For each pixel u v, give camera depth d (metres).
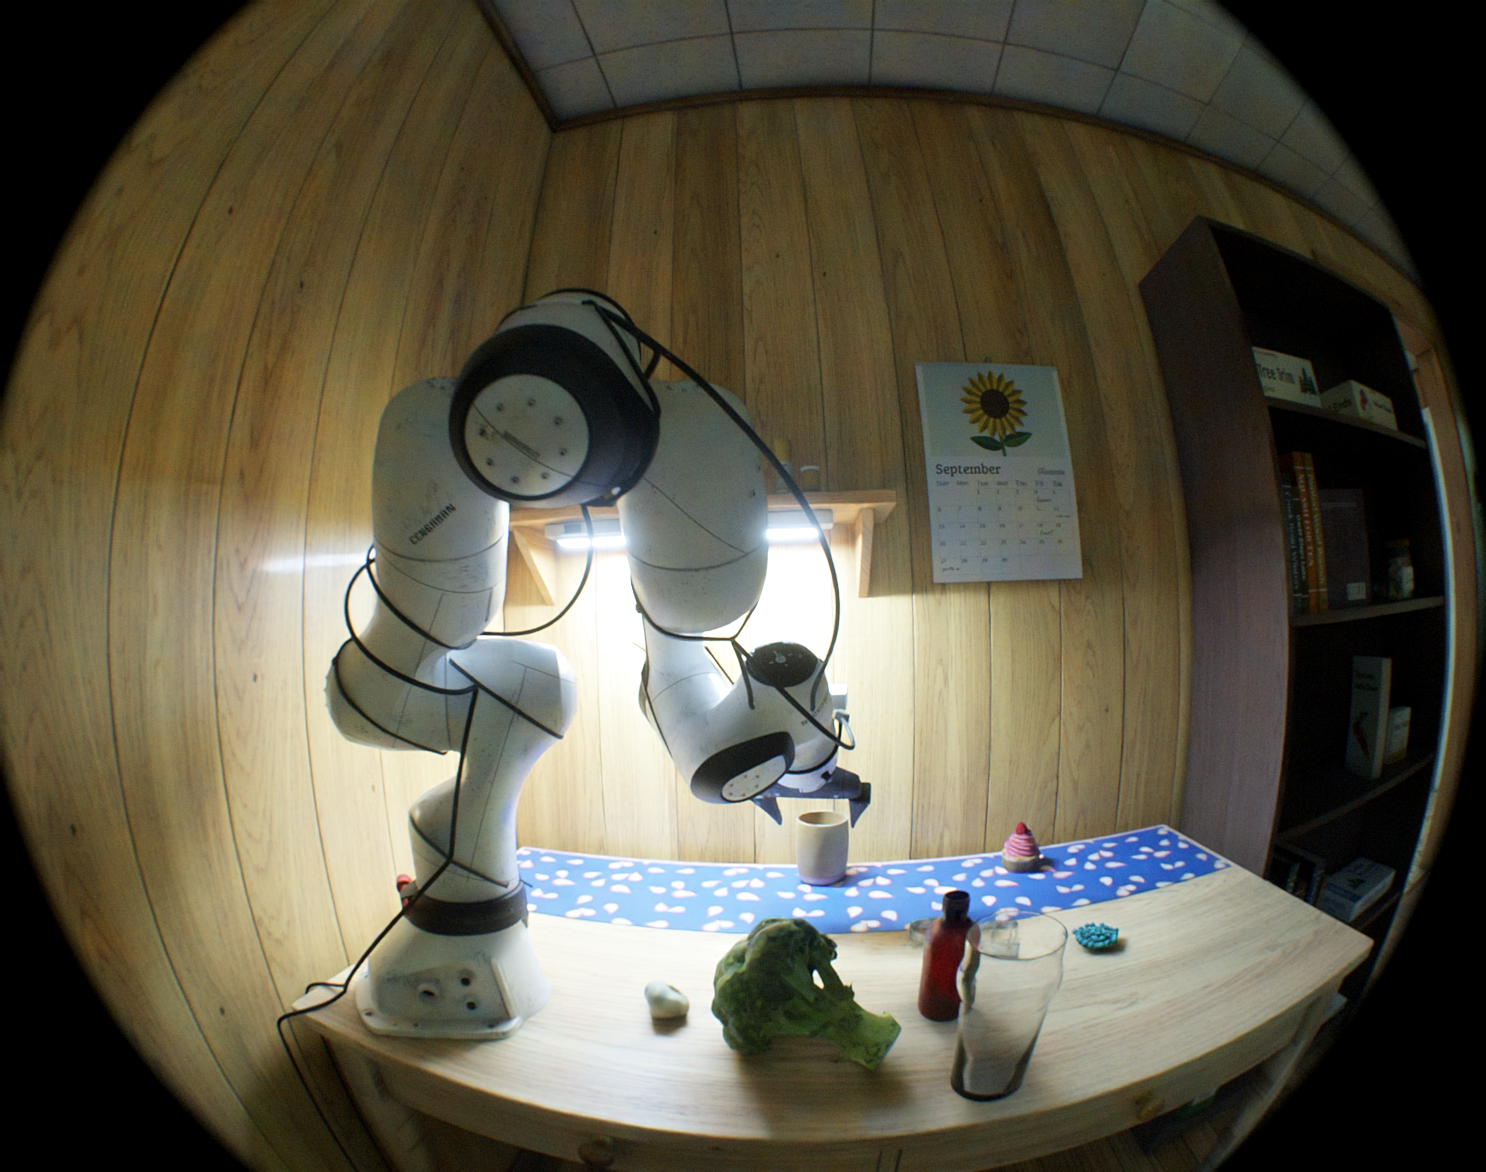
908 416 0.982
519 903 0.508
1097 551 0.922
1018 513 0.940
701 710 0.587
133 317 0.269
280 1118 0.284
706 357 1.035
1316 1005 0.252
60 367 0.191
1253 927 0.418
